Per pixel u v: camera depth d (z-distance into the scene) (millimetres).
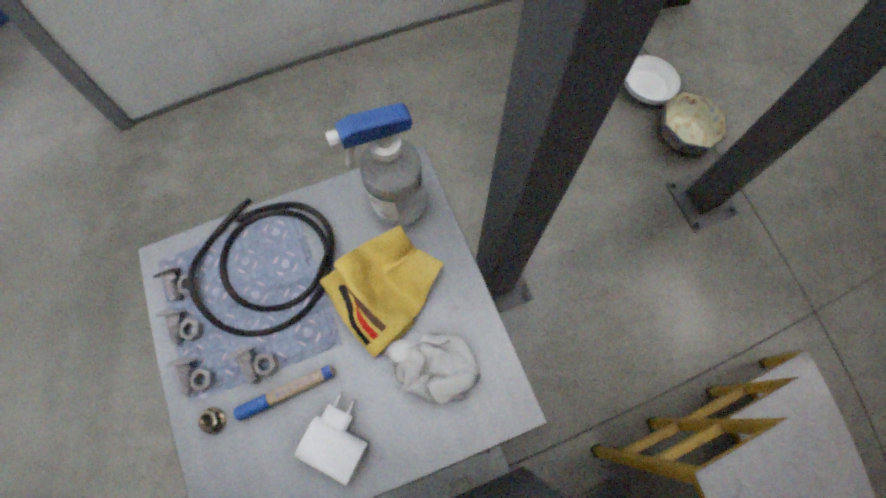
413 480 536
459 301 611
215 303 606
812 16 1898
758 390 1093
